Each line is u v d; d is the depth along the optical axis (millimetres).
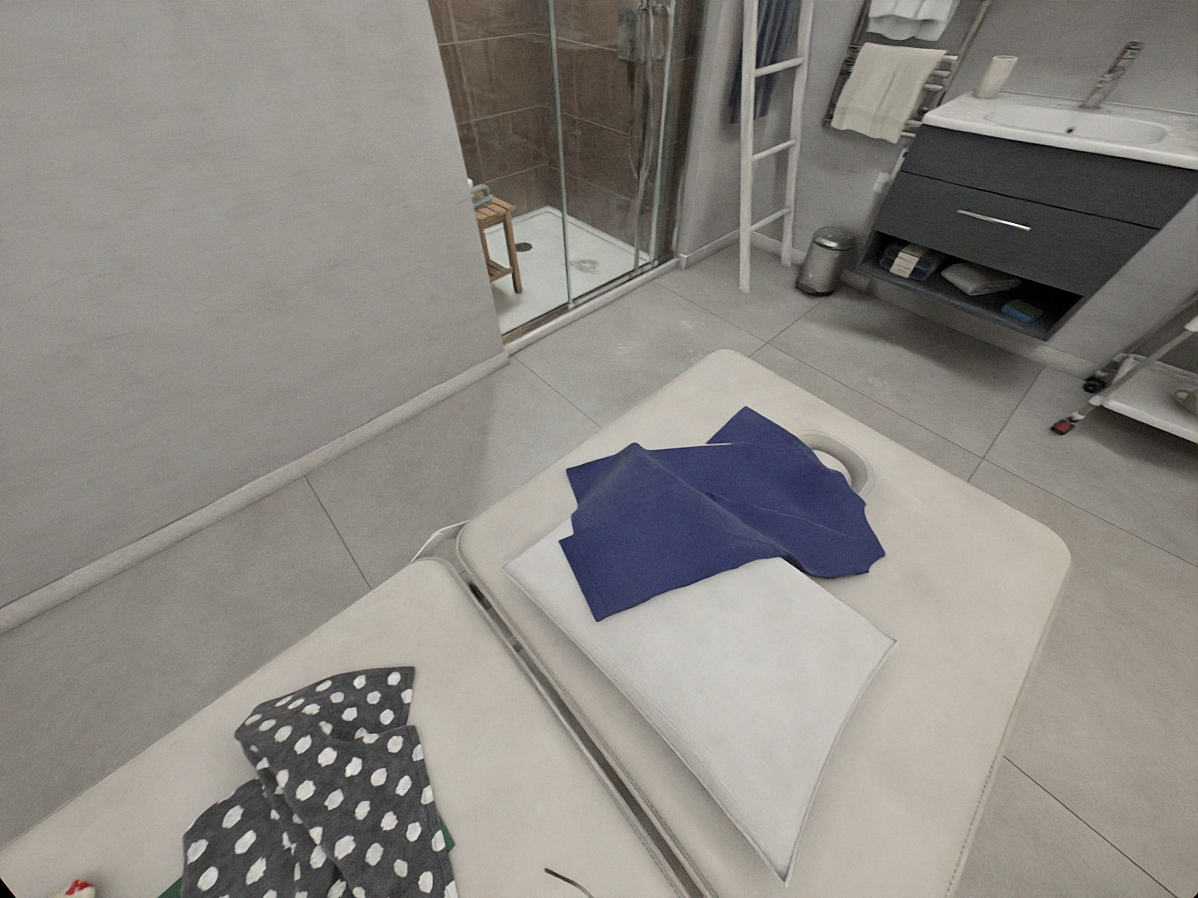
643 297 2254
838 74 1916
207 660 1145
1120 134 1380
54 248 890
